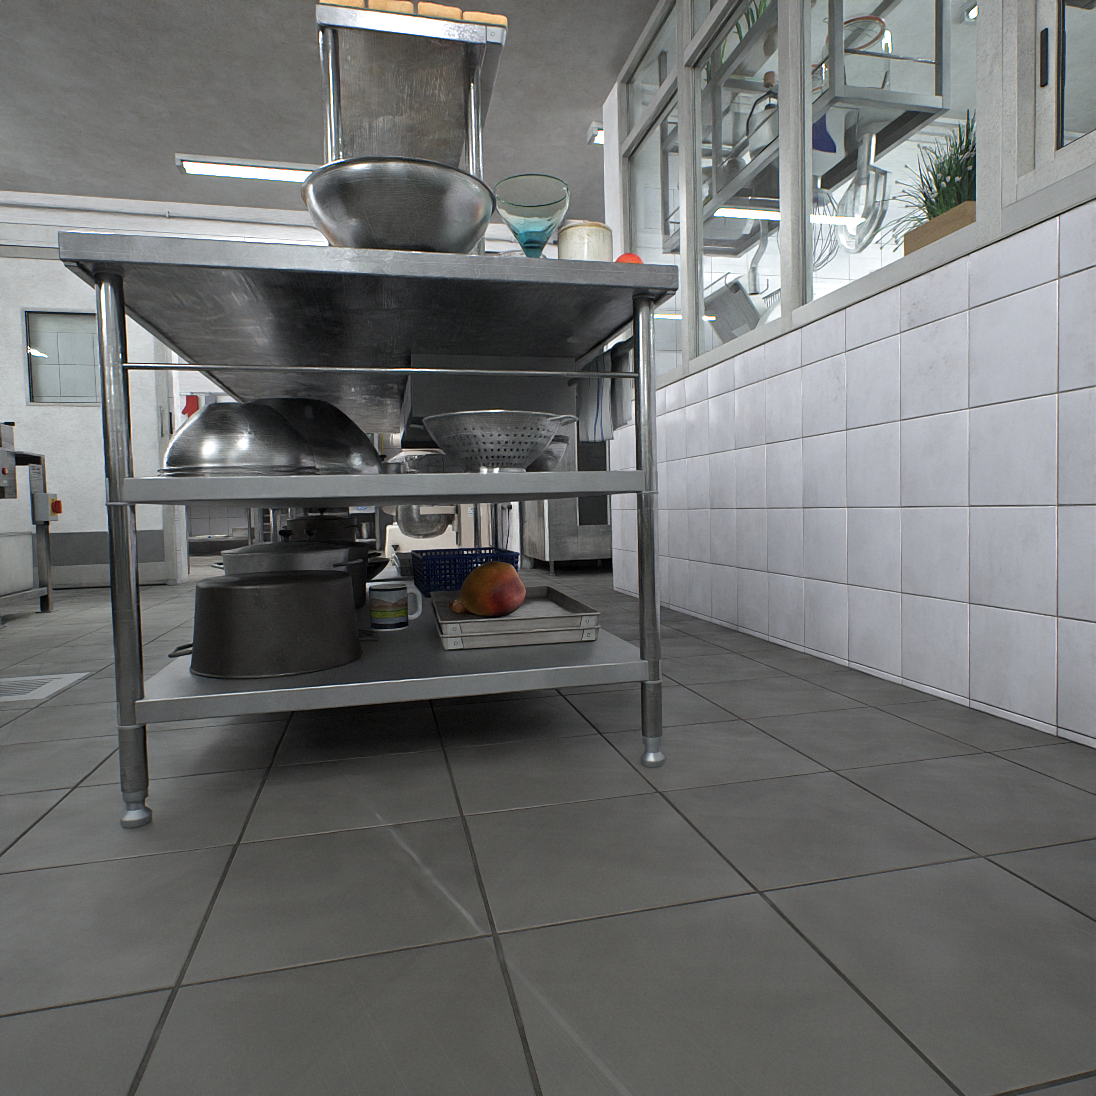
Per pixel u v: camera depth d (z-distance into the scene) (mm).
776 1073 560
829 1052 580
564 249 1253
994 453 1434
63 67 3294
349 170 1004
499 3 2943
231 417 1135
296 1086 560
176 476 1116
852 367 1848
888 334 1715
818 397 1993
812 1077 556
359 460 1463
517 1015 633
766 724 1435
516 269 1105
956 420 1524
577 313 1291
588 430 1472
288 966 709
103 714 1638
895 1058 573
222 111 3677
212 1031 622
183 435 1125
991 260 1426
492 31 1349
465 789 1142
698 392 2726
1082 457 1257
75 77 3370
